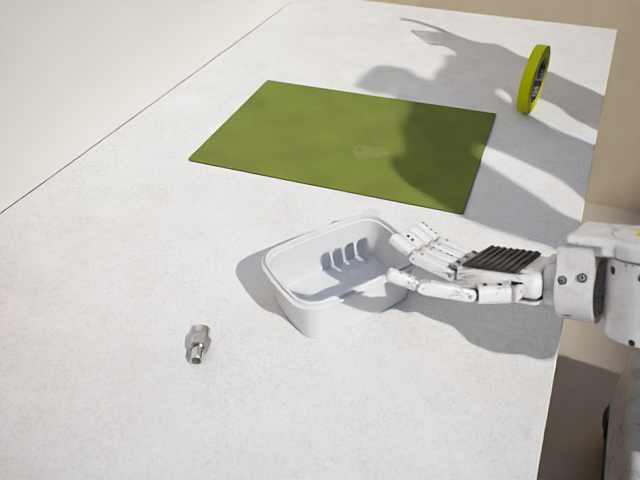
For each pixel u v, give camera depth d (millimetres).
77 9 1021
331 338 760
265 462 633
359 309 765
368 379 711
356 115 1197
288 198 992
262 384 708
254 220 949
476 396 691
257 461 634
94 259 884
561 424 1509
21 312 805
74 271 865
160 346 756
